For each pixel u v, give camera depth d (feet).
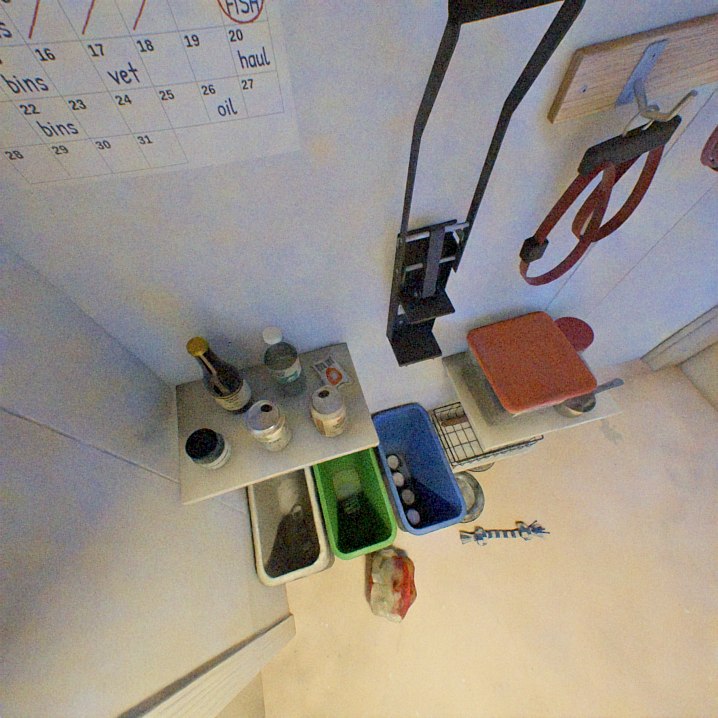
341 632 4.666
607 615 4.743
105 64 1.123
